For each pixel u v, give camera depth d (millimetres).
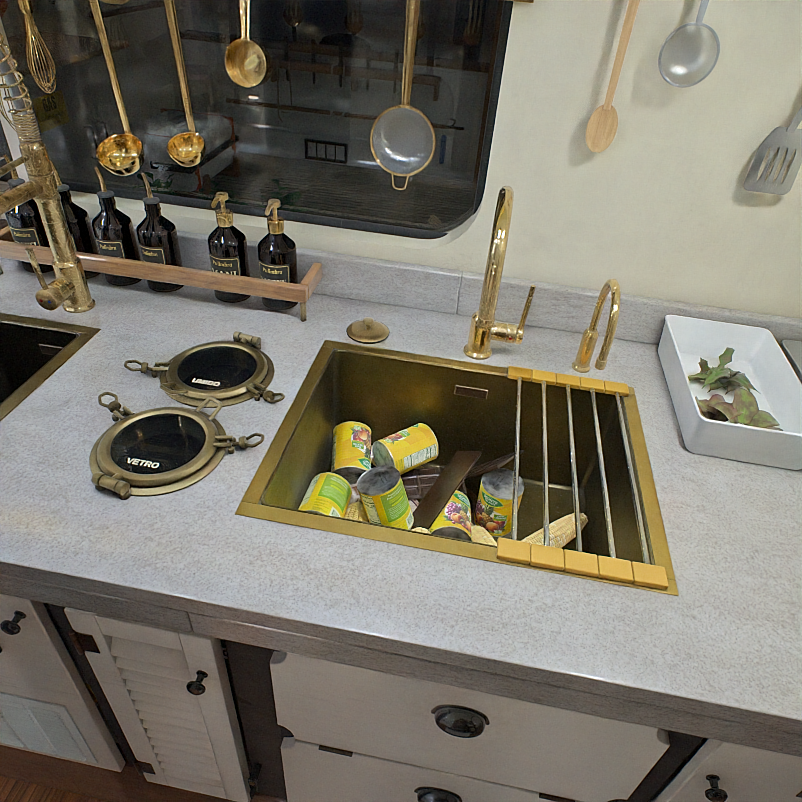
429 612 703
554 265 1171
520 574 753
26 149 972
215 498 814
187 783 1070
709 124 982
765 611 736
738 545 815
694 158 1016
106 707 982
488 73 4036
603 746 745
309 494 1015
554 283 1193
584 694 675
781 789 735
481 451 1198
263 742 960
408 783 915
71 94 2710
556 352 1161
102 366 1024
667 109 980
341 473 1137
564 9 923
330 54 4327
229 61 980
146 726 946
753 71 929
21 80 921
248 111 4692
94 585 713
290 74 4480
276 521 789
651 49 935
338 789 977
